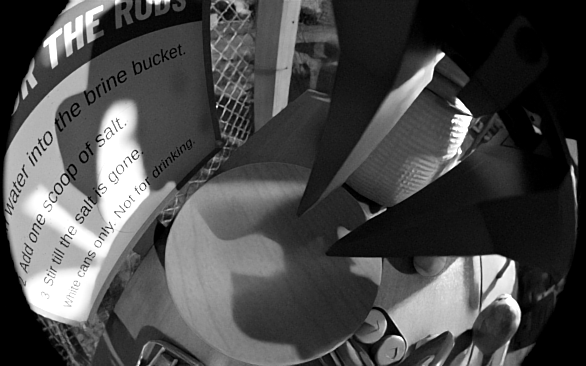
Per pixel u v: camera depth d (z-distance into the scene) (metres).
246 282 0.072
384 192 0.162
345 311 0.068
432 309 0.115
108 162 0.062
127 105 0.061
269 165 0.118
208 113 0.128
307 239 0.089
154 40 0.053
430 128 0.101
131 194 0.085
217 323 0.058
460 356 0.067
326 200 0.106
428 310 0.115
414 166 0.126
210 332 0.054
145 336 0.074
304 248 0.086
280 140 0.238
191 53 0.082
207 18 0.073
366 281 0.078
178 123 0.104
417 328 0.105
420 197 0.052
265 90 0.656
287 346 0.056
